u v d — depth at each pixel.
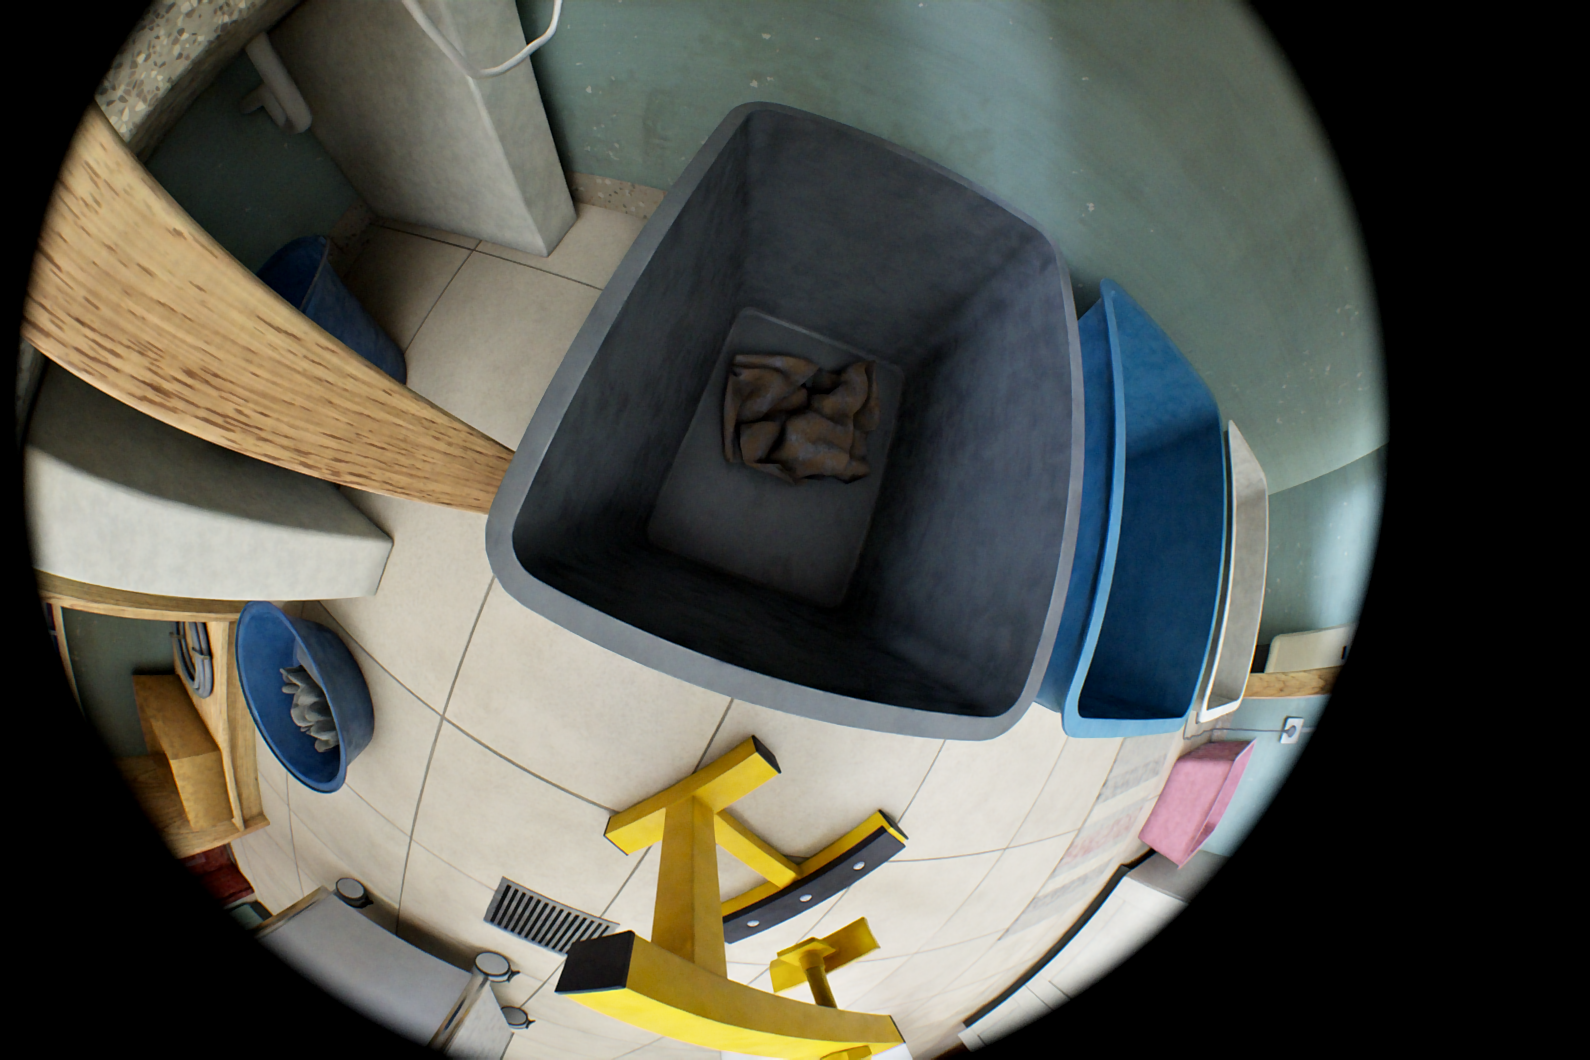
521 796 0.338
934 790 0.340
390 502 0.461
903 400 0.505
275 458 0.072
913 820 0.324
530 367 0.528
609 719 0.389
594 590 0.194
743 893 0.288
